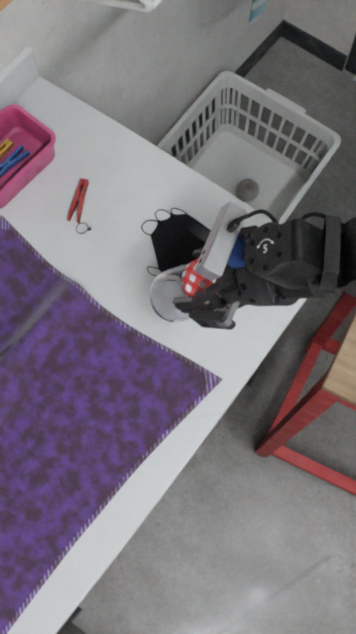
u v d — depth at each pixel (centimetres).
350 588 180.9
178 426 103.3
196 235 110.6
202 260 79.0
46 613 95.5
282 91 223.5
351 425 193.5
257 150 216.3
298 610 179.4
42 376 104.7
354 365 102.3
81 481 100.6
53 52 121.8
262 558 183.4
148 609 179.4
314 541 184.7
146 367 105.4
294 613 179.1
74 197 112.1
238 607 179.7
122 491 100.6
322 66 226.7
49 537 98.3
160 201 113.2
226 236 79.8
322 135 193.6
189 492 188.3
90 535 98.8
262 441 180.9
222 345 106.7
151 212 112.7
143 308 108.2
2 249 110.5
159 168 114.9
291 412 134.5
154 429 102.8
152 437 102.5
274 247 72.5
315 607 179.6
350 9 198.2
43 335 104.4
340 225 74.0
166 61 166.9
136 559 183.2
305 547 184.2
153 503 100.2
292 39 227.7
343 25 206.6
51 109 118.1
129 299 108.6
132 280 109.5
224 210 81.0
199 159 215.2
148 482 101.0
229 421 193.8
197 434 103.0
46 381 104.6
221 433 192.8
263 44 219.7
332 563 182.9
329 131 191.0
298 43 227.6
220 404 104.3
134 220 112.3
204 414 103.8
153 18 145.9
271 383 196.8
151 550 183.9
